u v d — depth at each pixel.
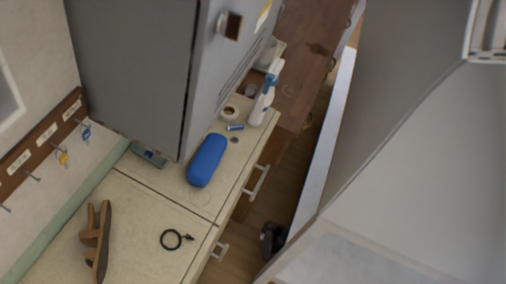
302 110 1.135
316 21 1.433
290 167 2.031
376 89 0.864
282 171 2.014
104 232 0.718
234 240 1.770
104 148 0.787
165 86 0.472
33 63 0.466
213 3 0.352
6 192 0.525
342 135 1.059
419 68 0.611
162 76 0.461
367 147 0.757
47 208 0.683
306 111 1.133
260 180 0.937
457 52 0.510
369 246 0.961
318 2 1.525
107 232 0.748
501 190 0.618
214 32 0.401
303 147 2.117
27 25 0.425
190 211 0.819
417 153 0.635
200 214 0.806
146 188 0.843
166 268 0.734
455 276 0.849
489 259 0.758
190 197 0.831
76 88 0.576
